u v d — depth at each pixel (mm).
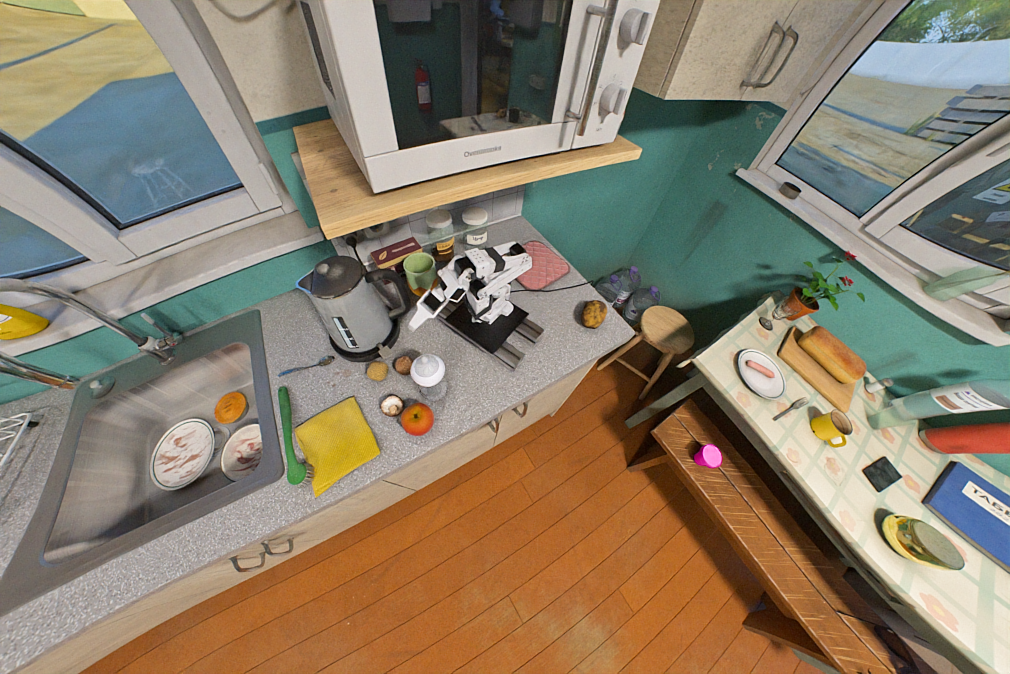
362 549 1175
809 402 866
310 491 528
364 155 318
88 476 513
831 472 734
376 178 346
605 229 1467
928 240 763
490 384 678
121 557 424
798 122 930
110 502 530
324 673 914
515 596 1115
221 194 616
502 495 1338
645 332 1367
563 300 835
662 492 1370
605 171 1116
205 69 423
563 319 797
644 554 1215
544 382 689
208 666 882
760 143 1017
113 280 579
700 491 994
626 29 326
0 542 424
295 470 513
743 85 634
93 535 479
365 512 997
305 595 1055
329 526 884
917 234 778
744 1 447
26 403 558
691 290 1607
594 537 1253
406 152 341
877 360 922
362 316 596
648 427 1556
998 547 625
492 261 546
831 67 787
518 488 1359
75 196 454
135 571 416
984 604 571
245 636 946
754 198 1131
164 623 934
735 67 580
